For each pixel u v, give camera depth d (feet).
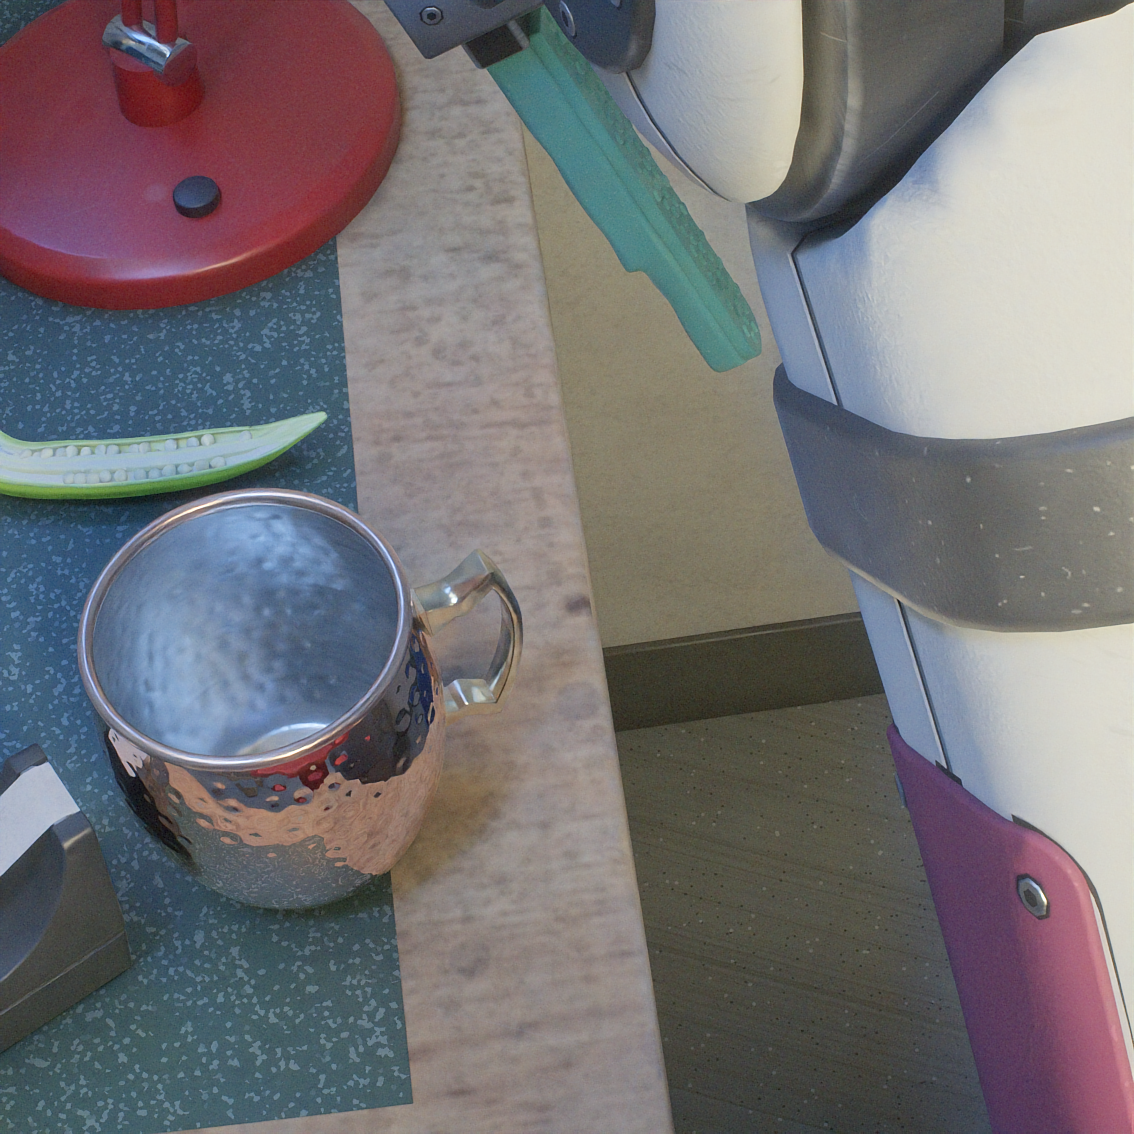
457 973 2.340
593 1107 2.249
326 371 2.783
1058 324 0.590
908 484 0.633
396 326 2.815
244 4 3.068
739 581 5.037
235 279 2.850
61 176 2.912
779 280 0.685
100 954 2.301
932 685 0.693
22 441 2.710
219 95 2.961
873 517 0.664
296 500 2.264
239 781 2.129
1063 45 0.563
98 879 2.243
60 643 2.595
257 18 3.048
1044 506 0.604
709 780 5.301
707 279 1.807
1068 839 0.652
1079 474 0.597
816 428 0.685
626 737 5.380
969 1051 4.886
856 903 5.102
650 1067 2.269
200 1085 2.288
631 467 4.707
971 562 0.625
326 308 2.838
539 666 2.535
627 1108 2.246
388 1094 2.271
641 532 4.871
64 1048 2.320
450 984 2.334
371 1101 2.268
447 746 2.488
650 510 4.819
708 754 5.339
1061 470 0.599
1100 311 0.586
